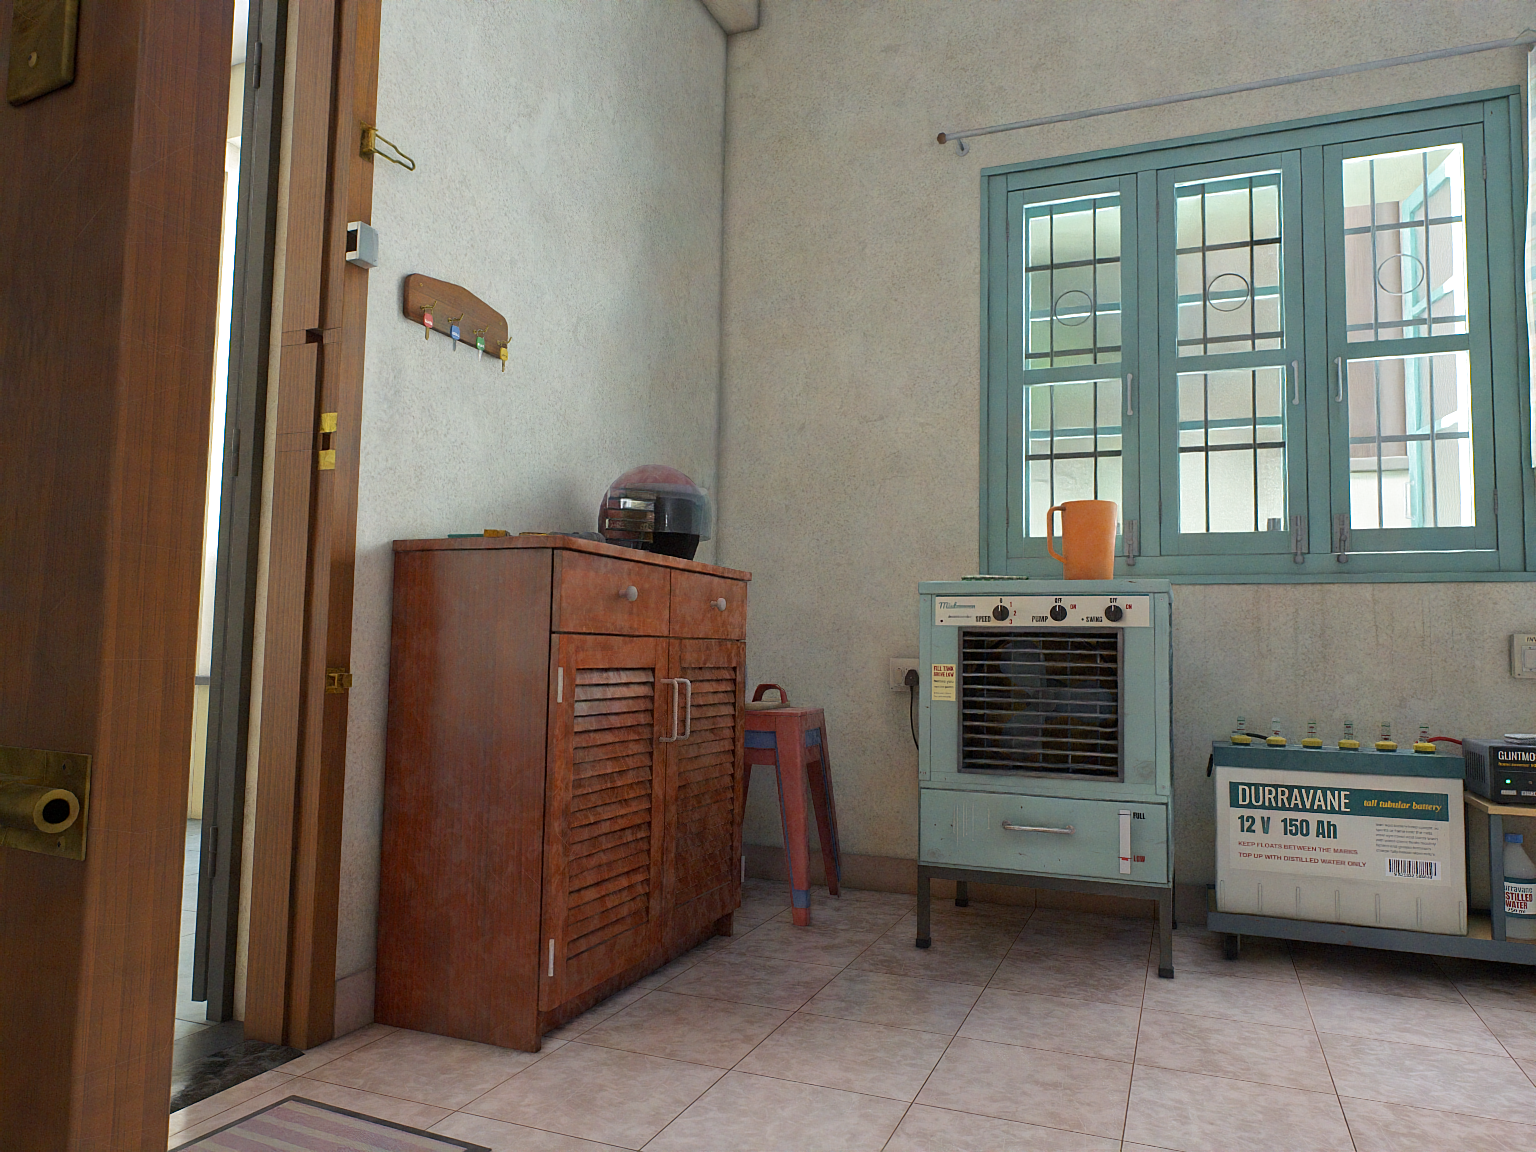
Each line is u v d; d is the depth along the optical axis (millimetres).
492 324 2225
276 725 1815
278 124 2012
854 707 3090
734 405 3312
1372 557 2622
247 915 1898
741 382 3309
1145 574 2819
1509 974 2307
